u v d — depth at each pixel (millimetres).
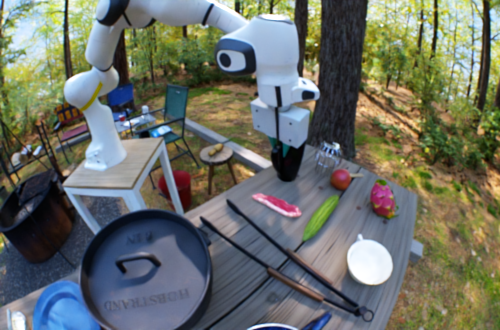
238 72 337
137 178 567
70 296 184
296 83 343
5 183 1207
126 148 739
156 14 304
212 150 1524
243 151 2157
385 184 425
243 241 398
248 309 263
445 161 2203
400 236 375
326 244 386
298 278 317
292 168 543
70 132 2019
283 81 326
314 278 315
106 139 569
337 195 534
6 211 557
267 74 325
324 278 293
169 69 8864
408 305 655
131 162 640
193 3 311
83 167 590
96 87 467
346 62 1607
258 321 242
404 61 6986
